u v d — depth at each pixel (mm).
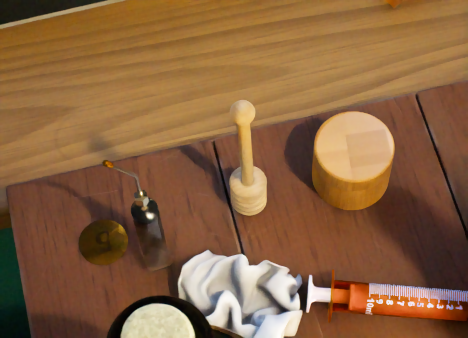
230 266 608
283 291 593
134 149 791
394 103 660
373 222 627
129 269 618
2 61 828
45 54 829
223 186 640
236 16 839
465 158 643
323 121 656
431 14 835
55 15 846
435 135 650
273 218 630
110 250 623
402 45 823
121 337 310
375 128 610
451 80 809
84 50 830
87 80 818
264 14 839
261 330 571
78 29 838
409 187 636
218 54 824
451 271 612
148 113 804
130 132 798
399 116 656
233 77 815
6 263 909
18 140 797
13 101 812
